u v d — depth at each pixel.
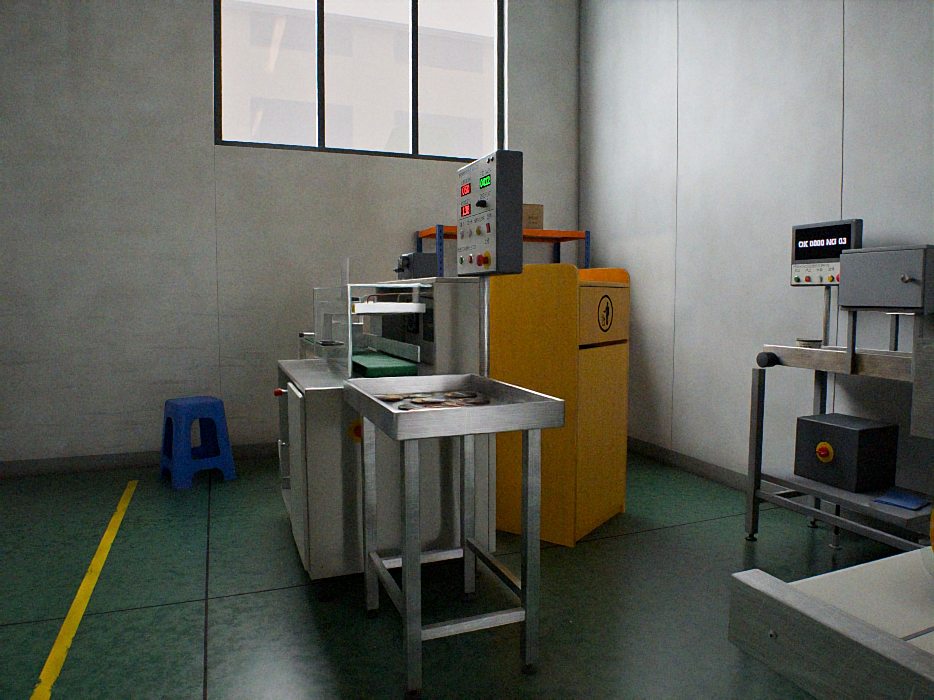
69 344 3.751
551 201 4.845
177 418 3.538
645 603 2.196
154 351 3.928
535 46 4.699
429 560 2.168
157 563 2.513
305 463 2.126
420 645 1.651
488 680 1.751
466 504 2.193
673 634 1.985
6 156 3.550
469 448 2.181
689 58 3.712
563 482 2.713
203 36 3.882
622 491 3.119
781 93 3.109
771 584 0.522
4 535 2.767
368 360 2.554
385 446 2.218
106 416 3.855
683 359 3.874
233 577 2.399
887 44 2.577
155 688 1.687
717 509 3.175
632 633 1.996
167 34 3.807
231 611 2.133
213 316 4.040
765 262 3.256
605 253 4.616
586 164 4.806
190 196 3.934
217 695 1.665
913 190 2.514
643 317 4.228
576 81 4.844
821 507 2.976
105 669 1.767
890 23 2.558
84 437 3.818
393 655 1.877
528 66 4.691
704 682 1.725
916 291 2.169
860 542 2.703
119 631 1.980
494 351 2.870
